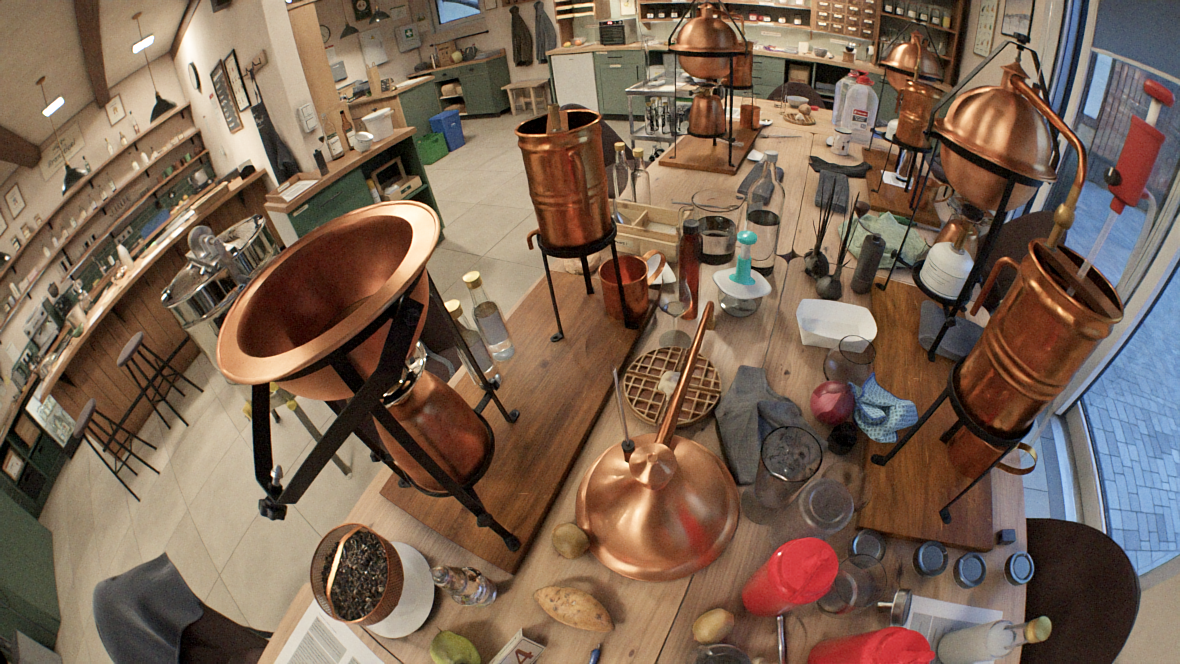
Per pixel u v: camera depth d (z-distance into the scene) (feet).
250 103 5.226
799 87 7.342
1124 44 2.131
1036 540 1.554
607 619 1.416
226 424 4.923
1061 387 0.933
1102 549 1.063
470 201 10.003
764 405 2.046
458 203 10.003
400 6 13.901
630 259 2.759
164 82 5.398
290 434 4.885
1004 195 1.536
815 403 2.074
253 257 3.112
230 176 6.817
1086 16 2.993
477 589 1.426
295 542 3.631
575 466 2.071
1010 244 4.235
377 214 1.214
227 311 2.876
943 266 2.191
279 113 5.128
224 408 5.193
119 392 3.936
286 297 1.104
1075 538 1.287
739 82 4.953
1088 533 1.215
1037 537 1.557
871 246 2.630
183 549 2.999
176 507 3.488
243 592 2.896
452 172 11.837
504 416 2.168
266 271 1.042
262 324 0.977
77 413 2.584
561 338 2.661
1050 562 1.381
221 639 1.369
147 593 0.921
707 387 2.334
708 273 3.182
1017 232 4.120
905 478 1.788
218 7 3.137
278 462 4.493
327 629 1.289
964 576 1.291
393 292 0.871
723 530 1.749
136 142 5.223
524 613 1.506
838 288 2.730
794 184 4.312
